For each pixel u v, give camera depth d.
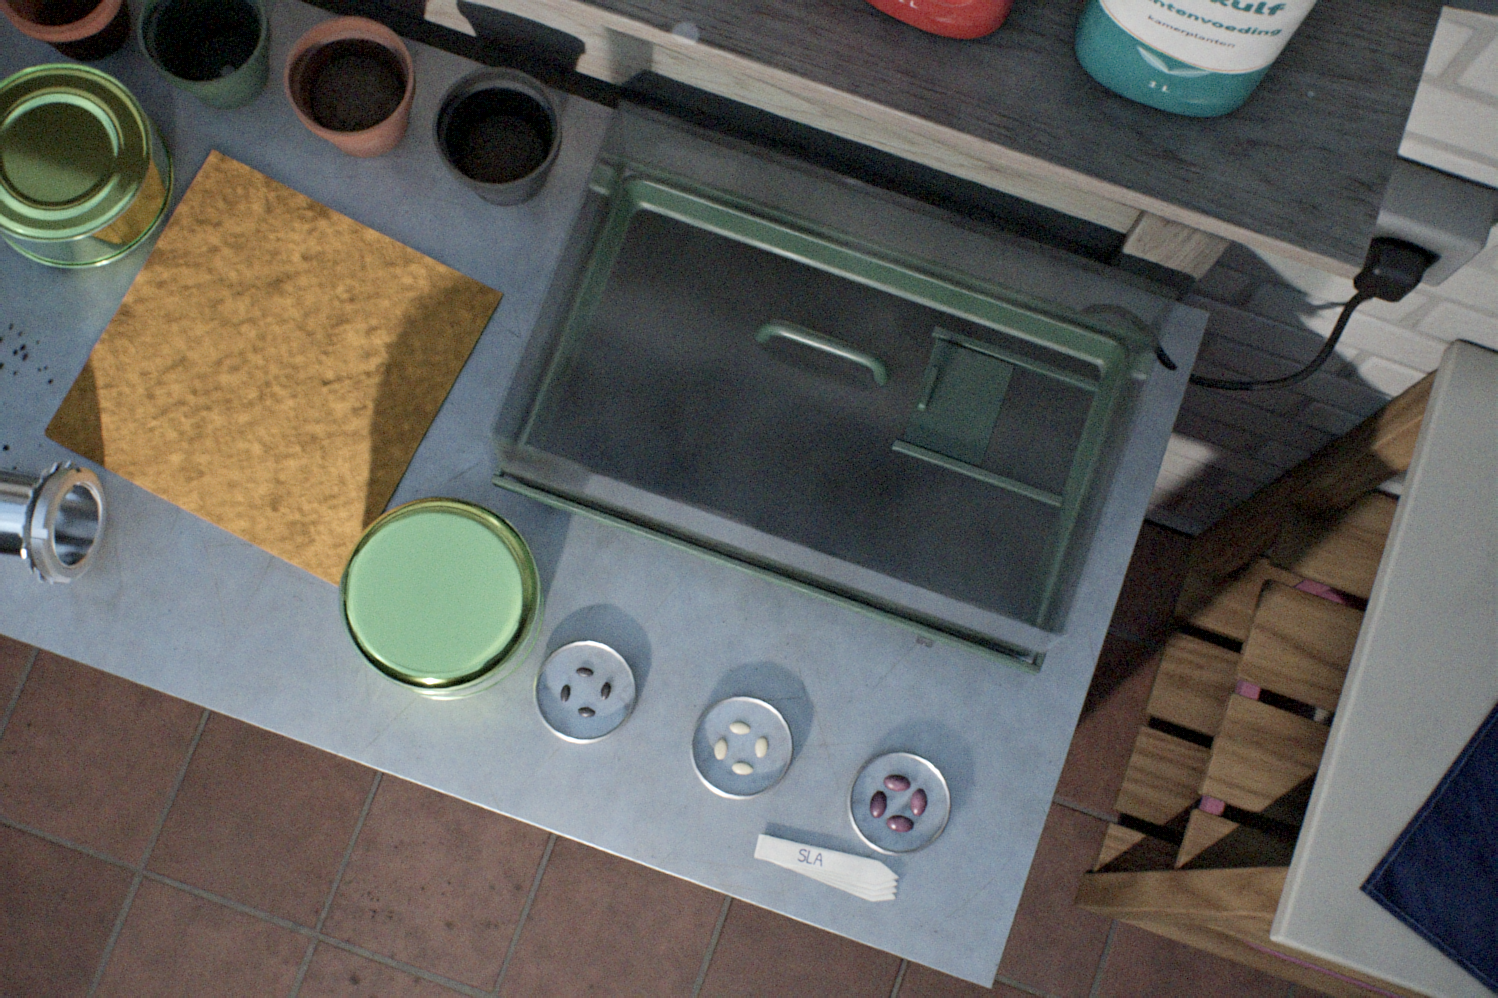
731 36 1.042
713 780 1.397
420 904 2.219
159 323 1.450
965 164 1.413
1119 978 2.225
